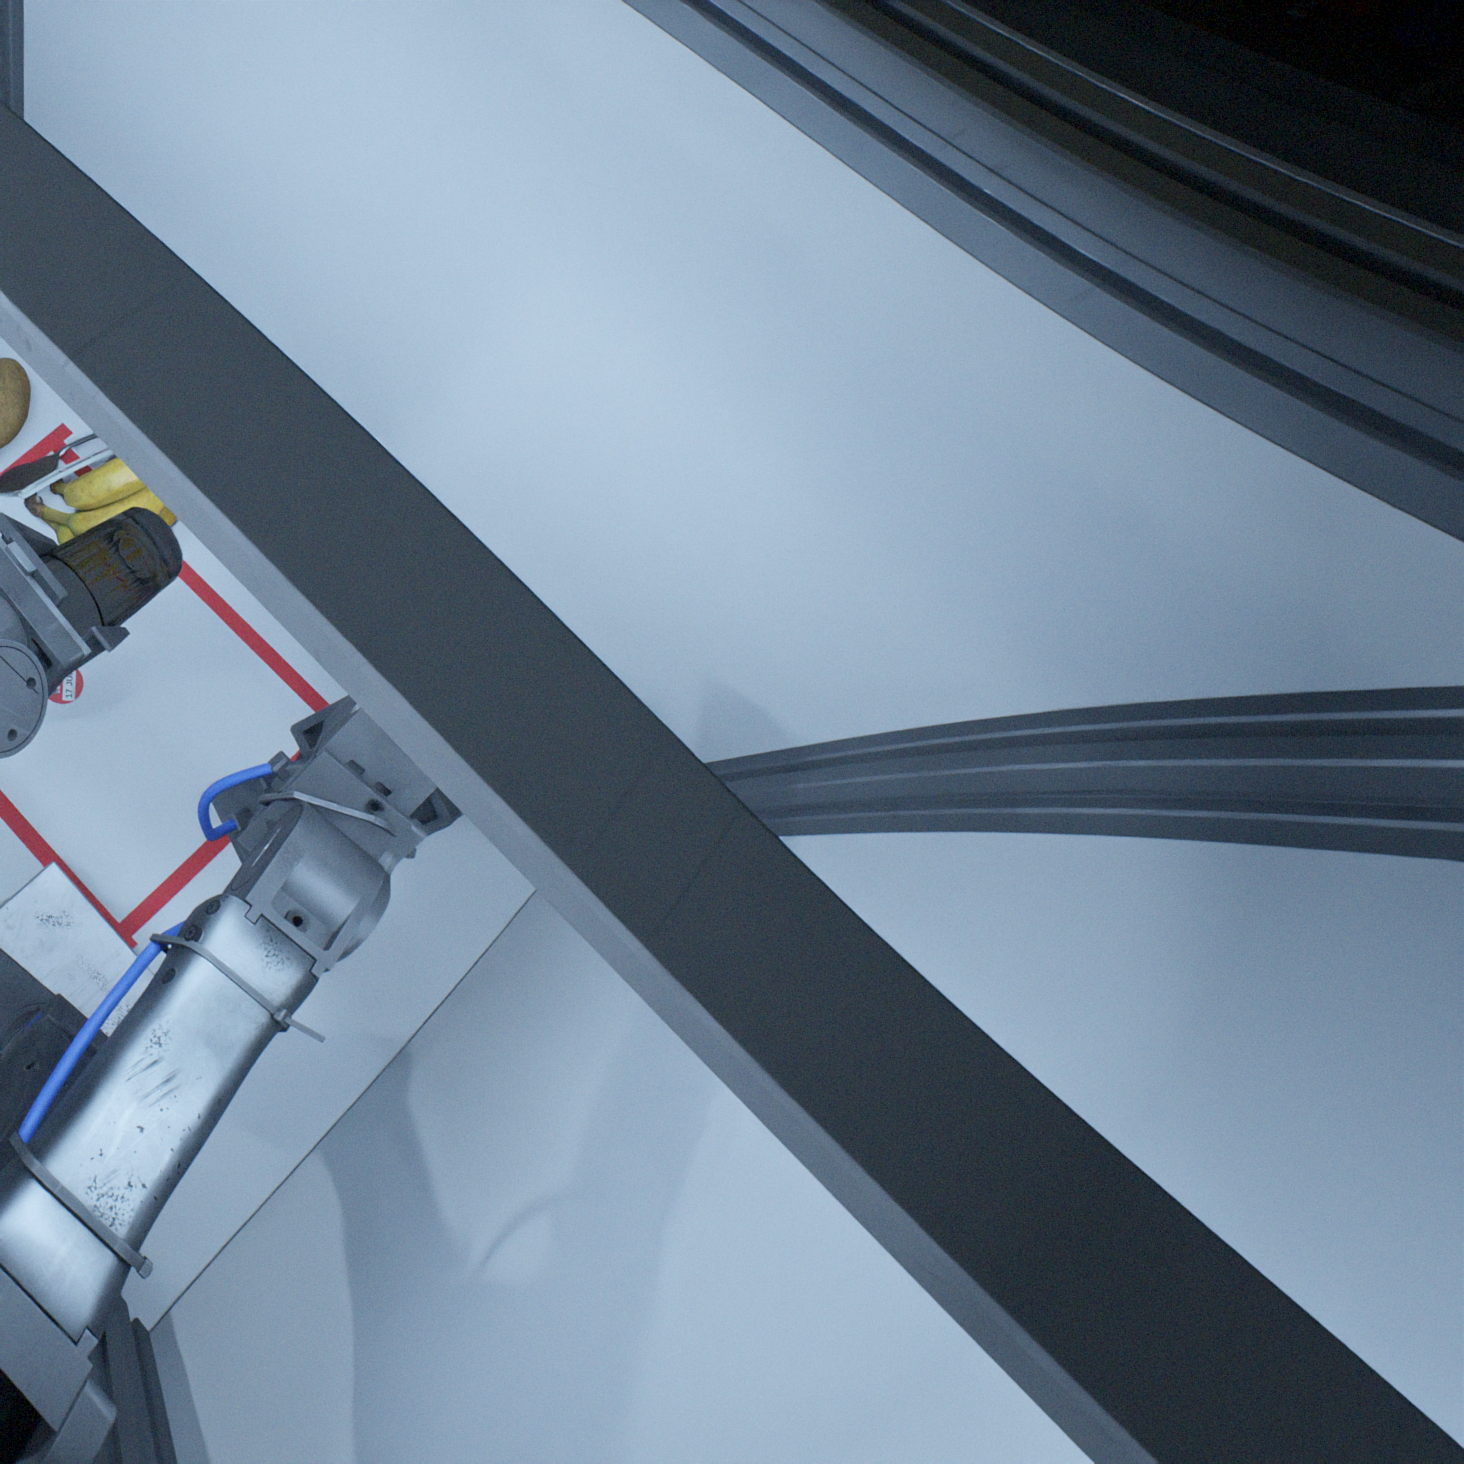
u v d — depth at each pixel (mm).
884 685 459
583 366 505
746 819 149
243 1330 547
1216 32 1851
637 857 146
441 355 598
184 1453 497
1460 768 277
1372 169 1831
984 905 388
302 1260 564
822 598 460
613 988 557
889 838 465
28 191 196
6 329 192
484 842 789
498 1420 370
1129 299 260
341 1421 431
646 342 460
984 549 374
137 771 802
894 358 358
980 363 332
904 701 455
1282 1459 120
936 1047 136
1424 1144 253
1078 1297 125
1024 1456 257
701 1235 366
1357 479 250
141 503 829
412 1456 387
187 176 696
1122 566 337
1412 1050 267
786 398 411
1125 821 361
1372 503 280
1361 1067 271
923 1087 133
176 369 180
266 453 174
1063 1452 253
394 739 166
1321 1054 278
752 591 498
